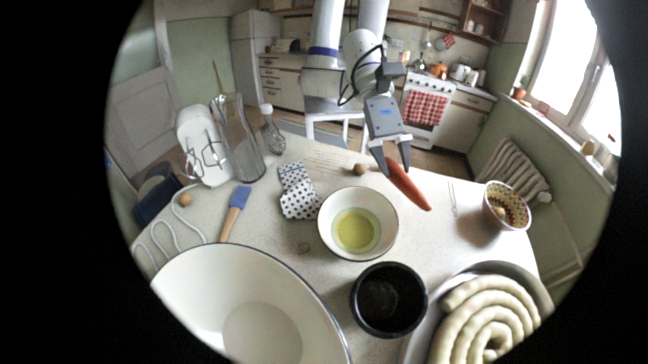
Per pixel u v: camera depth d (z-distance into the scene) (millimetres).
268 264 137
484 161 1319
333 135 1839
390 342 116
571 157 422
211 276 115
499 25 1181
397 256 236
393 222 249
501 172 855
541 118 663
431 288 186
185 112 196
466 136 1585
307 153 437
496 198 328
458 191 378
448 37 1497
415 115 1513
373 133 309
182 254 90
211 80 1631
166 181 445
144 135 789
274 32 1905
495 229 276
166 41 773
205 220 213
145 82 693
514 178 717
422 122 1529
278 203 293
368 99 326
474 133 1537
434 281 196
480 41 1443
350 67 354
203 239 178
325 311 96
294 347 94
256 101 2087
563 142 446
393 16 1429
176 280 72
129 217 205
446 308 139
